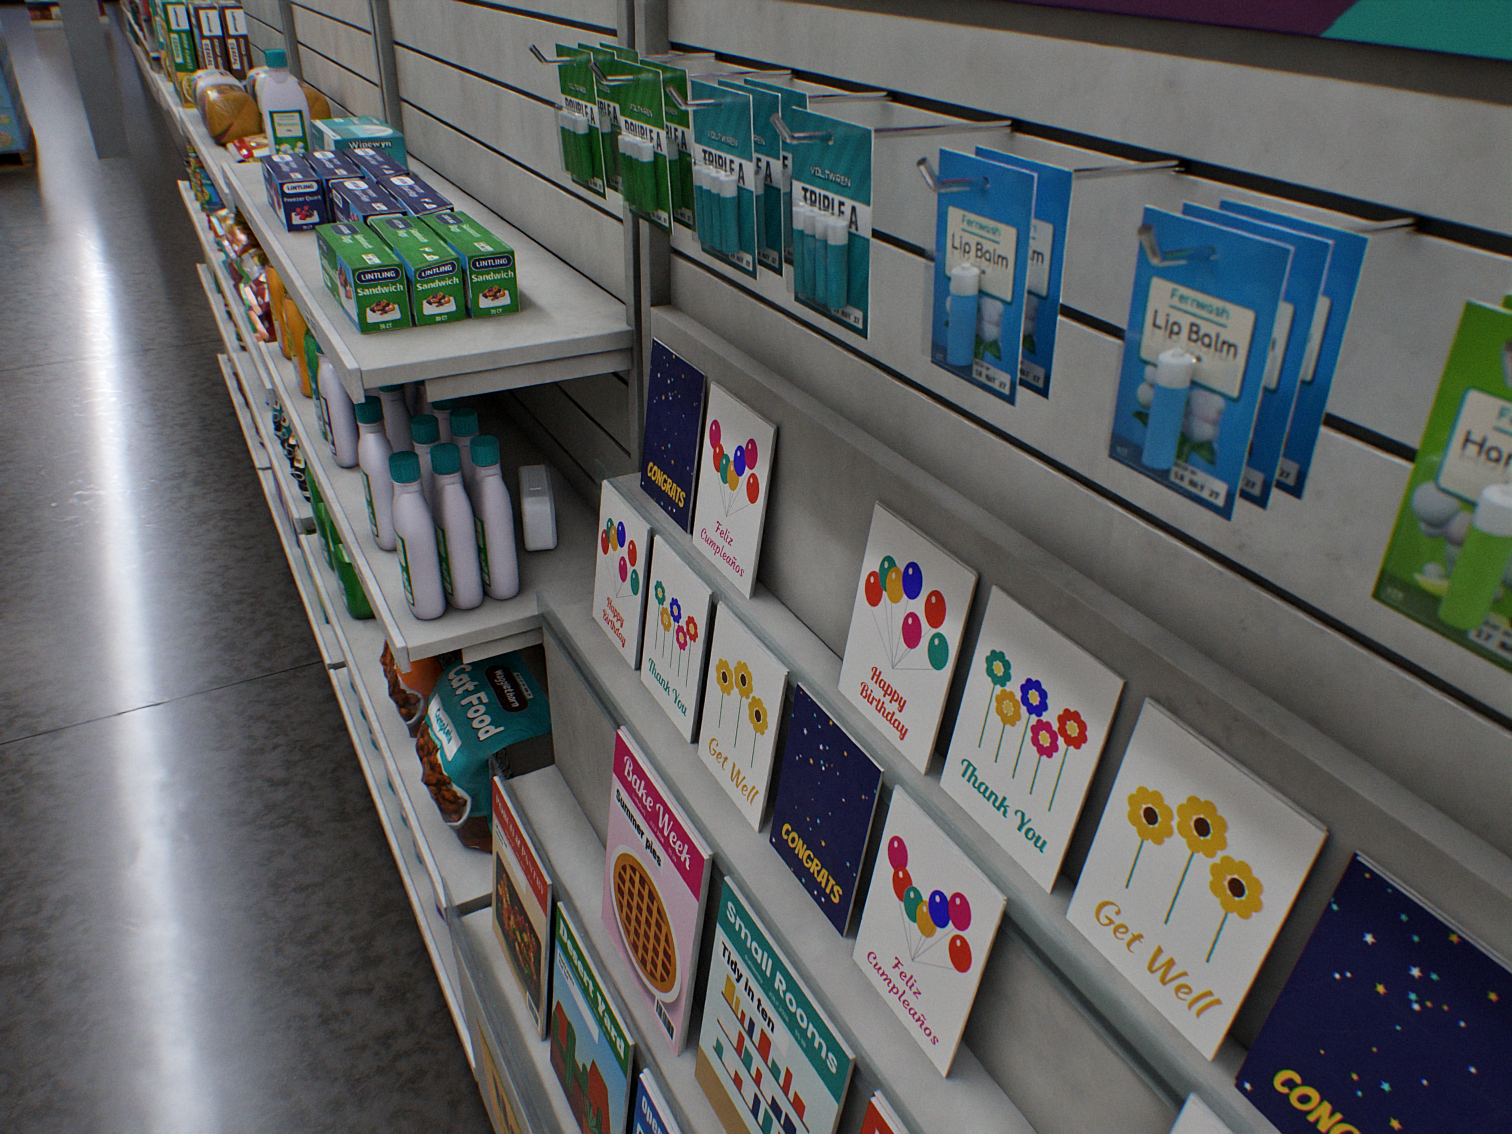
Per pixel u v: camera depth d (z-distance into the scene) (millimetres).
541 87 1369
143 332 4959
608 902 1193
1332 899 553
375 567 1428
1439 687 514
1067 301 662
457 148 1774
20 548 3262
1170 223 421
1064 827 720
